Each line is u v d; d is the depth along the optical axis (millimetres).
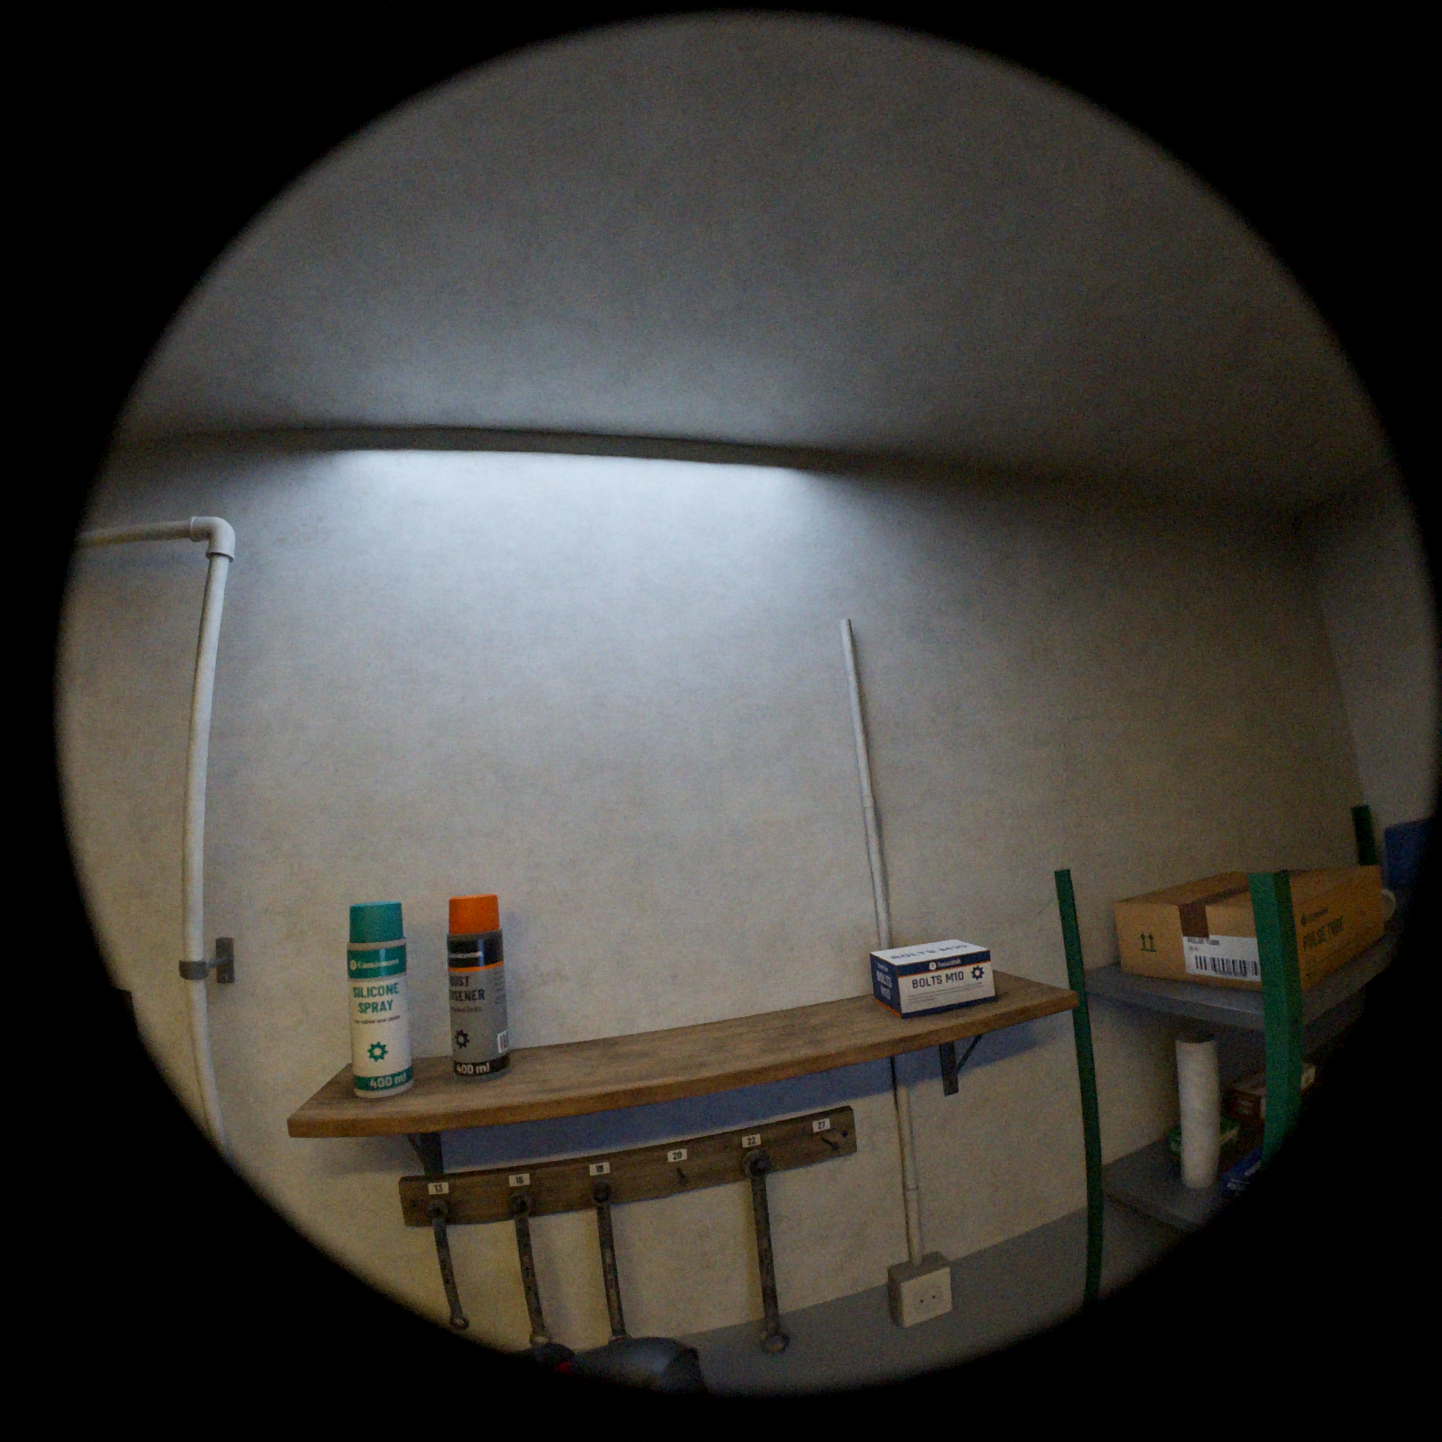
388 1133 548
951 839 1000
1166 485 1307
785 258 700
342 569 850
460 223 600
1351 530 1333
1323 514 1406
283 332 691
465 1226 697
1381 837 1277
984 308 795
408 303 693
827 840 945
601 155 549
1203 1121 798
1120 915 963
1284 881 661
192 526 718
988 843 1016
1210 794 1176
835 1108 851
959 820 1012
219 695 768
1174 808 1141
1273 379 930
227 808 741
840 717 999
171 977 671
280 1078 683
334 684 814
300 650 811
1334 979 690
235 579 806
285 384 780
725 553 1014
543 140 523
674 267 699
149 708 737
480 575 902
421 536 892
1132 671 1190
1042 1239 879
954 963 793
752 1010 859
